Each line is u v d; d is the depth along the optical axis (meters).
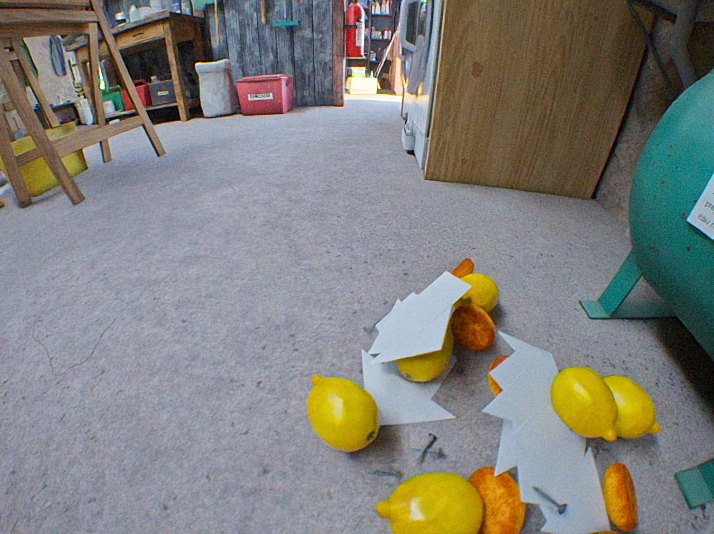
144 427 0.229
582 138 0.656
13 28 0.420
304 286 0.418
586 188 0.747
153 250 0.484
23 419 0.197
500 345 0.335
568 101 0.602
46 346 0.283
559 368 0.302
